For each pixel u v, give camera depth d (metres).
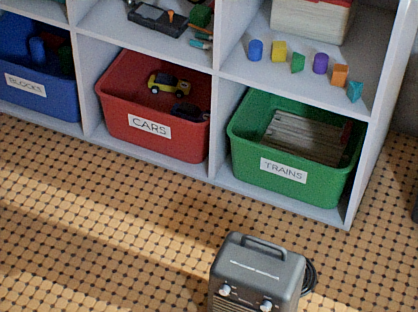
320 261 1.916
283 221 1.994
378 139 1.932
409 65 2.054
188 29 1.877
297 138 2.155
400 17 1.497
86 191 2.040
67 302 1.816
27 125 2.193
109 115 2.077
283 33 1.879
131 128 2.080
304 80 1.768
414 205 1.974
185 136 2.010
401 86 2.110
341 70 1.734
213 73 1.791
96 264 1.888
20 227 1.955
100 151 2.136
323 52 1.774
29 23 2.332
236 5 1.747
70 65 2.287
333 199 1.965
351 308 1.830
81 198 2.023
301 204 2.013
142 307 1.812
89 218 1.981
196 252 1.921
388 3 1.943
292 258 1.631
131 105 1.994
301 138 2.155
